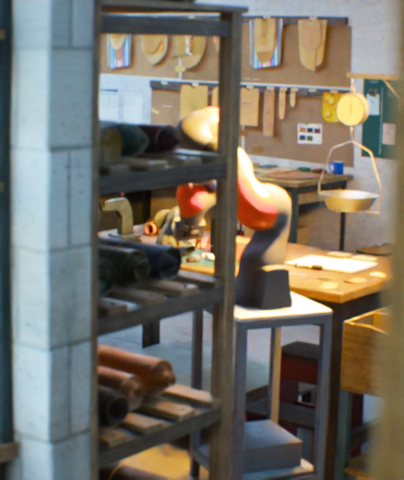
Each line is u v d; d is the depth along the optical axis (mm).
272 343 4578
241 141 9049
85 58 2514
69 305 2575
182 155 3063
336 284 4598
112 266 2896
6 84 2490
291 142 8766
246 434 4386
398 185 676
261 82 8860
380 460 708
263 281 4159
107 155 2813
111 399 2881
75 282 2582
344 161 8502
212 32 2908
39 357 2562
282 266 4221
